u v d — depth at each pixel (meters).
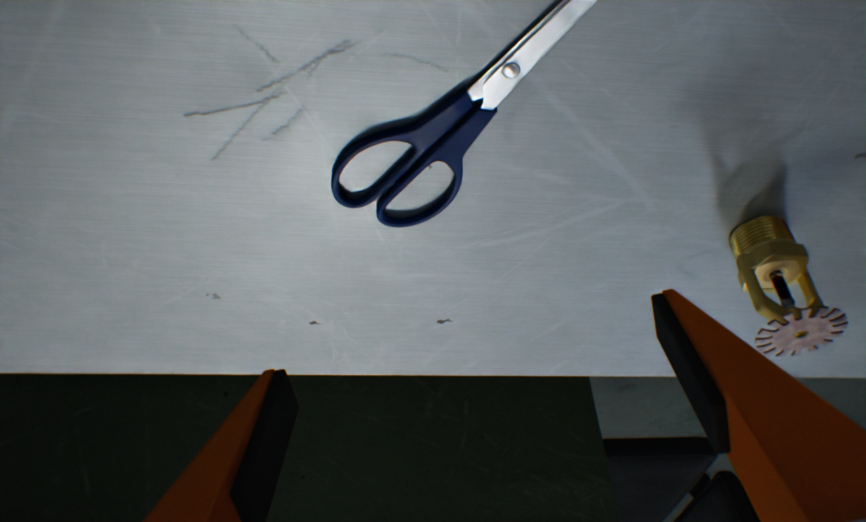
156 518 0.102
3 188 0.299
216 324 0.379
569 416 0.849
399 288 0.366
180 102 0.272
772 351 0.326
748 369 0.102
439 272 0.359
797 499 0.079
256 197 0.312
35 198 0.304
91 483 0.738
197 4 0.243
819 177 0.325
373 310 0.379
